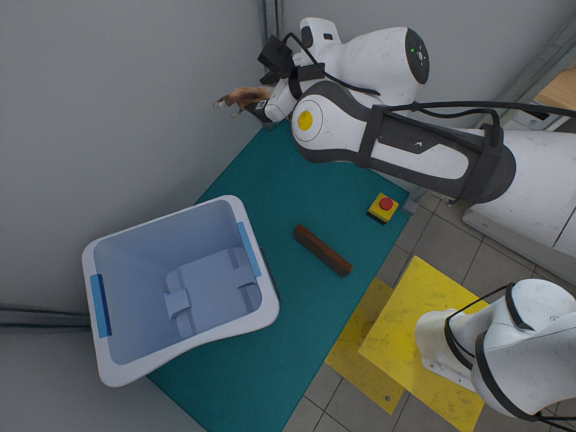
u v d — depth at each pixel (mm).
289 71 514
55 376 571
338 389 1482
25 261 578
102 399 606
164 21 542
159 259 808
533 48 502
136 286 721
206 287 890
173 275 918
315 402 1462
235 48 745
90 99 508
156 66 581
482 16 509
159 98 631
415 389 824
